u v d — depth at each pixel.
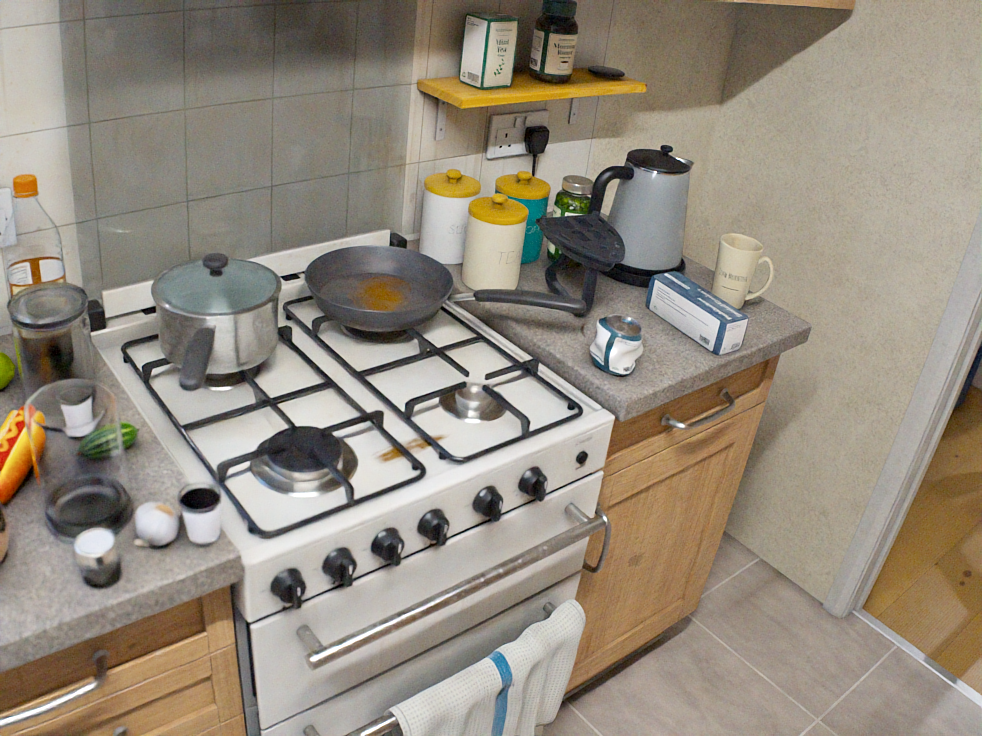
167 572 0.915
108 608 0.867
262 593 1.017
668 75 1.977
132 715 1.026
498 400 1.268
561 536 1.279
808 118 1.967
